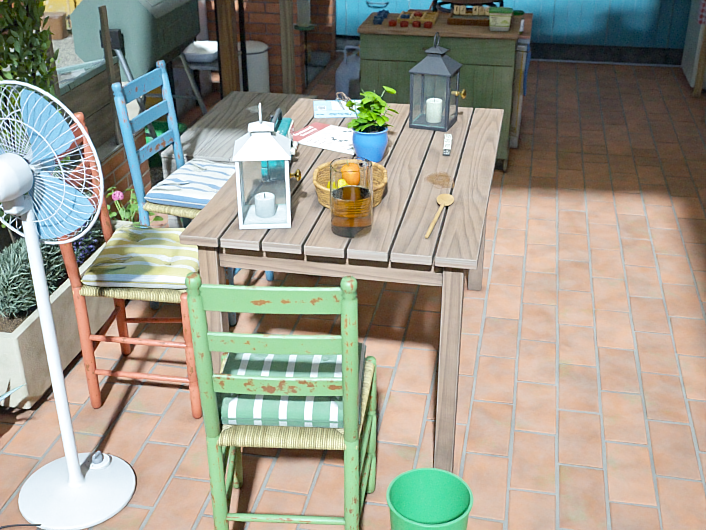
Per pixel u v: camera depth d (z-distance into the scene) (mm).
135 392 3069
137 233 2997
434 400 3013
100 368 3195
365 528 2484
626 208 4435
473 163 2906
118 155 4052
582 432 2856
